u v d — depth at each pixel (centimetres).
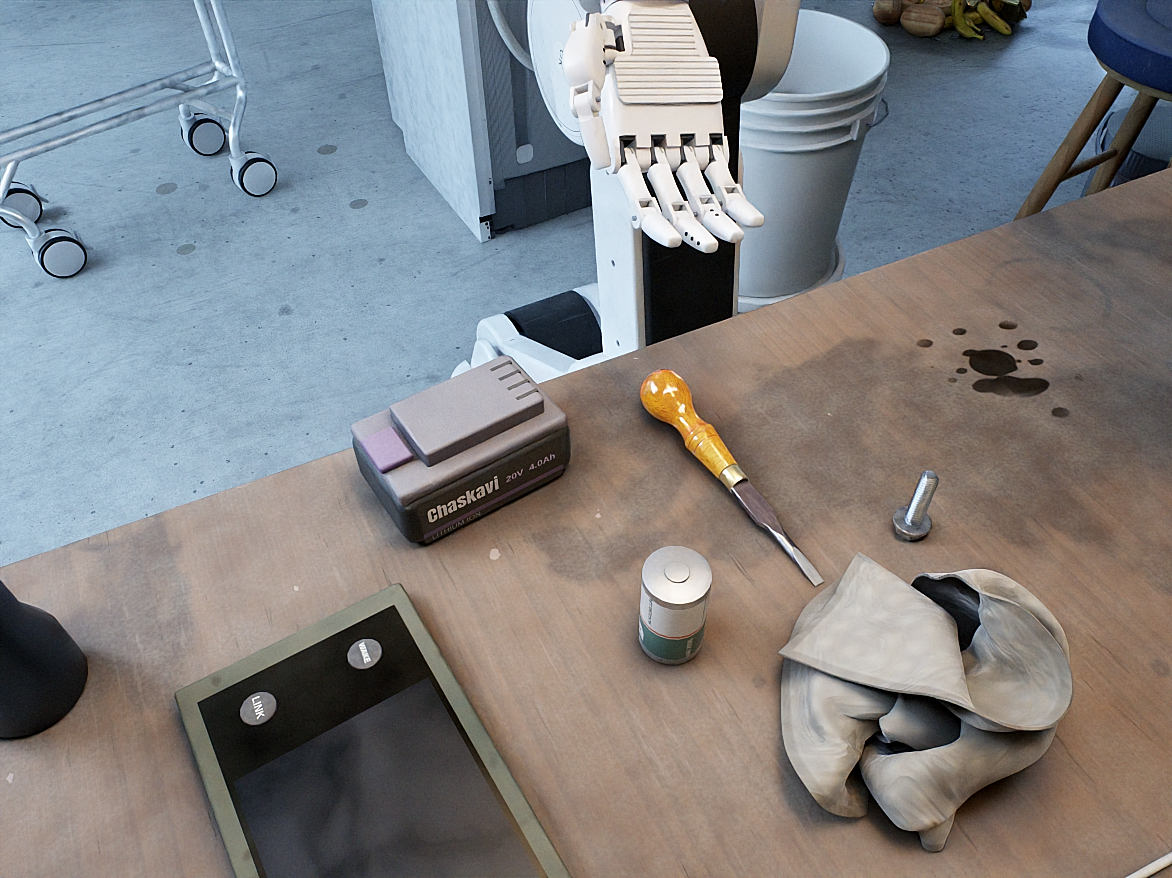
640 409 60.2
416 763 42.5
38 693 43.7
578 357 135.1
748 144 132.1
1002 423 58.7
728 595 50.1
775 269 148.9
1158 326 65.0
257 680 45.6
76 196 246.8
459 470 50.7
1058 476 55.6
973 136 260.5
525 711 45.6
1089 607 49.2
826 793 40.1
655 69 54.0
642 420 59.5
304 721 44.1
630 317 94.5
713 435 55.6
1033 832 41.2
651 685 46.5
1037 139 258.8
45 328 208.4
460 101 203.7
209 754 43.0
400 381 194.1
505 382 53.7
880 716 41.3
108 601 50.6
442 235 231.2
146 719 45.7
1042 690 40.4
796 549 51.5
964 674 40.3
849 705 41.8
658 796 42.6
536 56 84.4
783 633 48.4
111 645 48.6
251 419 187.1
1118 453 56.8
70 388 194.4
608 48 53.4
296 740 43.4
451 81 204.1
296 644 47.0
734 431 58.6
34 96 287.6
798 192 137.7
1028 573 50.8
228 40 227.5
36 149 211.2
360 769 42.3
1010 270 69.8
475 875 39.0
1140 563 51.1
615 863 40.6
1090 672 46.6
